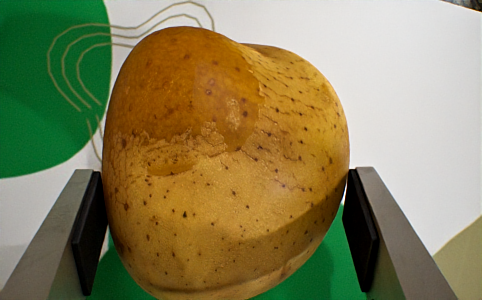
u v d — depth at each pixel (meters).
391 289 0.126
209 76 0.141
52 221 0.139
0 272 0.196
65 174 0.201
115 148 0.149
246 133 0.141
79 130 0.203
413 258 0.127
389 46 0.204
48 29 0.210
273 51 0.163
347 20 0.206
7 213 0.199
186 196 0.140
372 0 0.207
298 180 0.146
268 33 0.206
